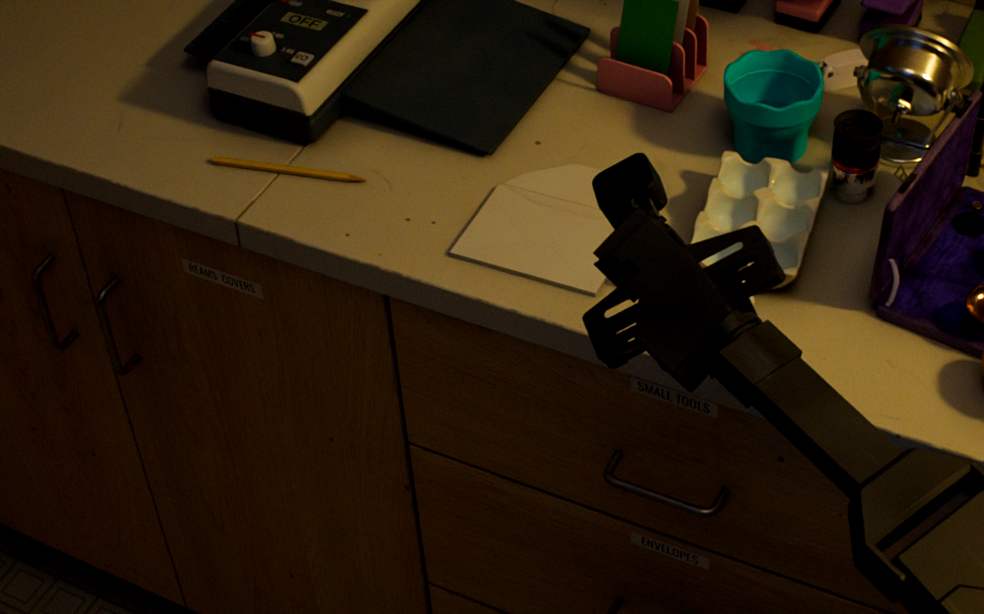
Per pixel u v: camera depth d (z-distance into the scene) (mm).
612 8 1923
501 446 1747
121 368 1942
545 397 1662
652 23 1757
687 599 1763
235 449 2000
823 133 1740
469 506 1845
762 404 1120
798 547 1623
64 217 1864
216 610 2297
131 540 2287
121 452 2142
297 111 1746
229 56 1769
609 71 1787
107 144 1806
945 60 1634
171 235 1787
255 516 2079
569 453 1700
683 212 1666
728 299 1271
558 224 1657
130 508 2228
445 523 1889
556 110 1794
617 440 1651
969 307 1497
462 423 1754
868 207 1654
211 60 1770
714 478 1617
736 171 1675
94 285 1922
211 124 1818
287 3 1833
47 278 1963
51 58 1931
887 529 1045
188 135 1807
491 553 1883
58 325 2018
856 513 1059
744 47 1855
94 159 1789
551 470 1733
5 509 2426
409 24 1867
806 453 1104
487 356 1664
